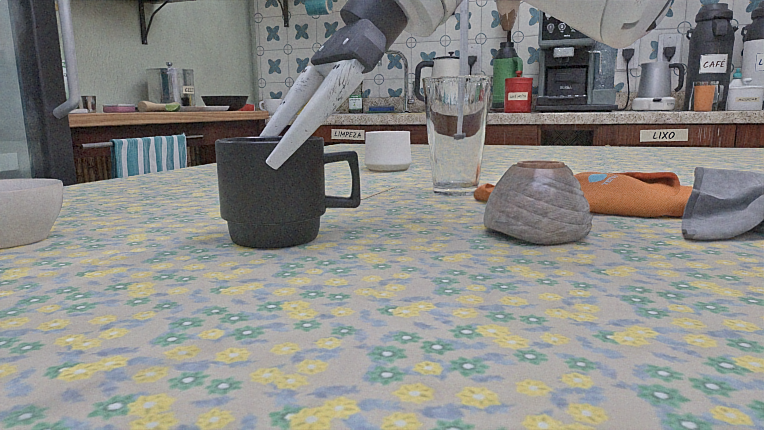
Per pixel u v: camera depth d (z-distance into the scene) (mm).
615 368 234
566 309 302
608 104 1851
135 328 284
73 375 234
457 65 2137
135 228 528
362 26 413
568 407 204
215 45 2353
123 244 464
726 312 295
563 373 230
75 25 1689
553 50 1872
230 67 2464
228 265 397
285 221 430
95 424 197
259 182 421
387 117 1922
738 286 336
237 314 301
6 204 437
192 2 2198
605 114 1690
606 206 554
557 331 273
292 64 2554
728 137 1602
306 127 403
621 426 191
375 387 220
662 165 1012
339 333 274
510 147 1512
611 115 1685
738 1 1944
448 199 670
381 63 2201
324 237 480
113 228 529
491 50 2251
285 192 426
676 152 1283
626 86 2112
